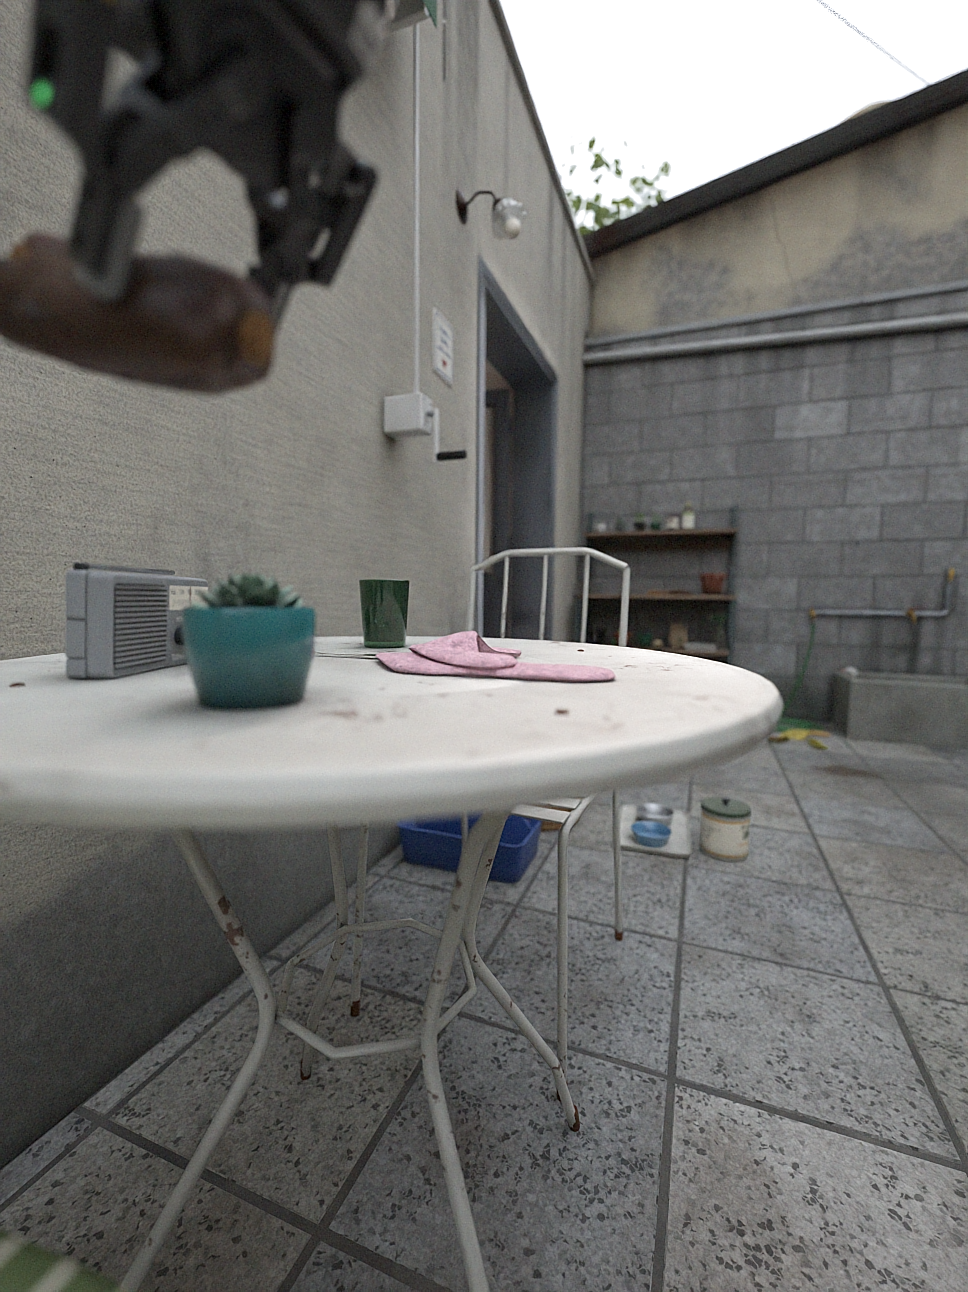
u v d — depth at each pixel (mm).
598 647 831
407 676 511
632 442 3954
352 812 225
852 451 3486
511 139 2465
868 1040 1010
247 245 1108
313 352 1304
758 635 3760
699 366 3761
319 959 1222
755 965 1216
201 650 344
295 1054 968
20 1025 787
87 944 870
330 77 232
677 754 282
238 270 1090
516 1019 750
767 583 3716
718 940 1305
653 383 3873
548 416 3320
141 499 923
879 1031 1032
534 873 1616
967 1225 714
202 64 199
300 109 224
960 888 1551
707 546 3816
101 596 462
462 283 2052
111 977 909
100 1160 784
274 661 352
